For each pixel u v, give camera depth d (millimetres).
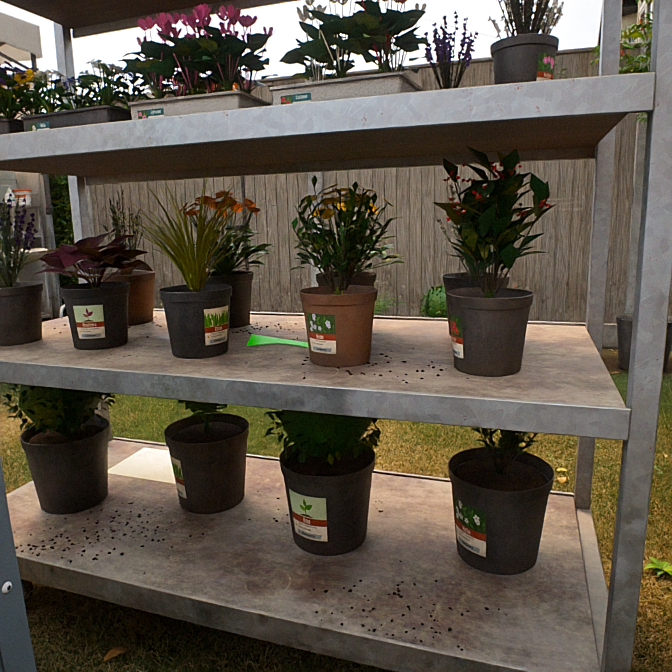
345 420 1009
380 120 692
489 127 846
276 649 1085
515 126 840
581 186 3366
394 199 3743
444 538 1113
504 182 794
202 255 983
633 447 675
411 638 847
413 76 3556
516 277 3591
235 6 1294
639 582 703
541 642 829
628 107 604
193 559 1062
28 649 541
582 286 3476
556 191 3414
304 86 824
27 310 1136
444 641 839
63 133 847
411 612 904
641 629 1123
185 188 4237
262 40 937
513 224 875
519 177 804
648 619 1141
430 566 1024
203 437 1239
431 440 2103
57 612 1211
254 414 2436
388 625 876
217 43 872
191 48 877
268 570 1024
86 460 1228
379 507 1240
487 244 823
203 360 973
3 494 510
